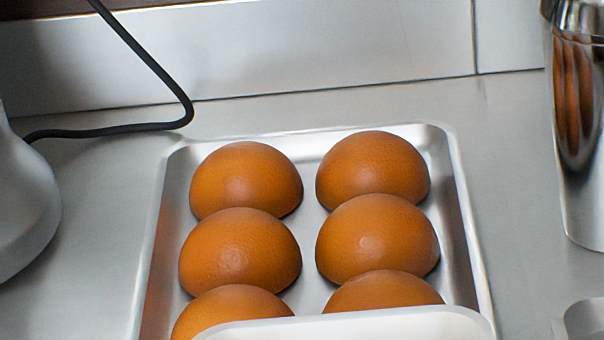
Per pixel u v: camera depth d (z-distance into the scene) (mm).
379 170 908
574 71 793
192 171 985
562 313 778
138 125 1050
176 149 986
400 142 927
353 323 662
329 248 851
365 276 793
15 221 887
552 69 810
